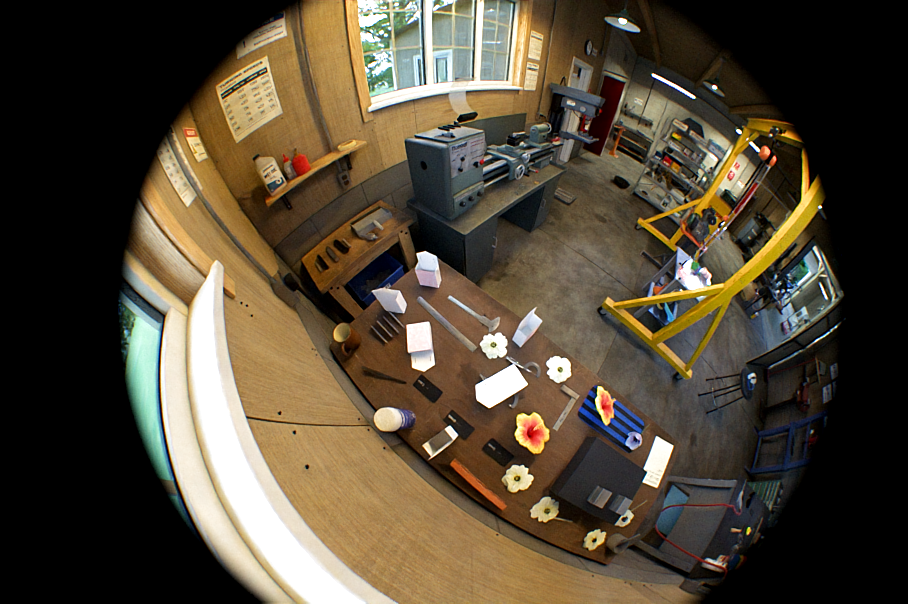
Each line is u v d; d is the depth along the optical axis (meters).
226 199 0.364
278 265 0.787
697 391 1.474
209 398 0.094
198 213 0.162
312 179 0.814
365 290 1.590
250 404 0.164
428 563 0.160
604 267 2.143
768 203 1.714
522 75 1.221
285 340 0.416
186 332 0.119
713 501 0.436
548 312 1.849
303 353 0.476
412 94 0.884
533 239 2.265
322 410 0.353
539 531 0.459
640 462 0.557
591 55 1.360
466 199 1.200
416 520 0.259
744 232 2.845
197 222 0.157
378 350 0.744
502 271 2.034
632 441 0.593
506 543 0.340
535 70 1.245
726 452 1.054
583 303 1.909
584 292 1.968
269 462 0.127
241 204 0.522
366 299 1.385
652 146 4.034
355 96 0.634
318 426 0.293
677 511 0.767
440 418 0.648
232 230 0.366
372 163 1.064
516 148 1.282
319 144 0.702
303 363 0.433
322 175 0.850
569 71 1.490
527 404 0.680
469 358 0.749
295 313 0.634
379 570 0.102
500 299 1.889
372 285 1.569
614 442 0.605
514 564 0.248
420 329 0.746
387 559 0.128
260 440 0.139
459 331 0.795
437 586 0.117
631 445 0.585
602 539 0.409
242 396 0.157
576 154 3.603
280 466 0.139
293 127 0.511
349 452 0.312
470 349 0.763
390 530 0.191
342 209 1.119
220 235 0.272
